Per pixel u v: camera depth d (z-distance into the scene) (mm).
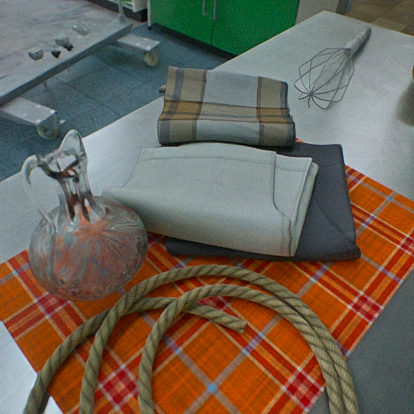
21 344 255
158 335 251
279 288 283
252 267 305
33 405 222
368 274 305
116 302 279
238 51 2326
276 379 245
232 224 283
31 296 280
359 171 397
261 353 257
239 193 339
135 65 2412
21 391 236
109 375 243
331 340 256
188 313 275
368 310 282
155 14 2619
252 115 438
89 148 406
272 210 295
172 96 469
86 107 2054
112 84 2235
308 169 362
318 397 240
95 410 229
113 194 306
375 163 407
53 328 263
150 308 272
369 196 368
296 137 435
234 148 386
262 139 395
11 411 228
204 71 485
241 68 547
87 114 2008
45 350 252
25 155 1755
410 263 314
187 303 264
